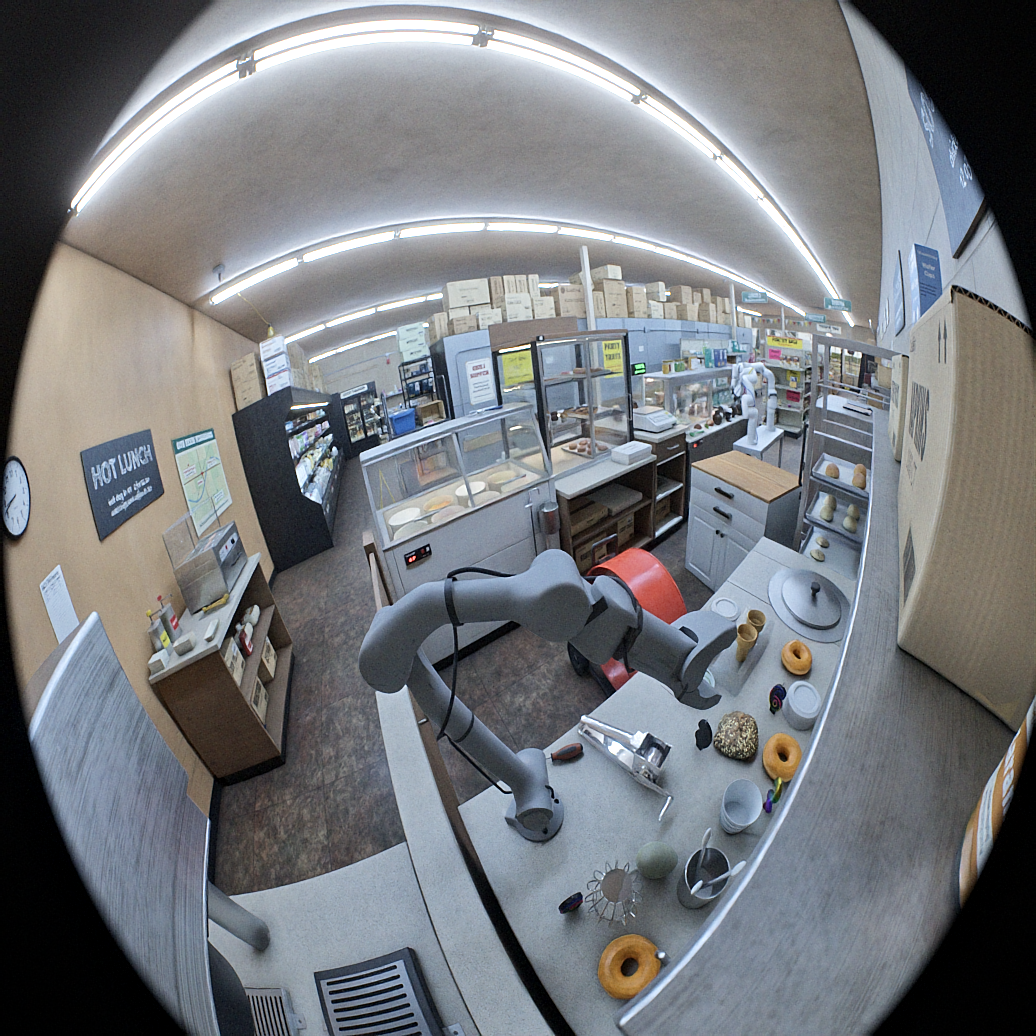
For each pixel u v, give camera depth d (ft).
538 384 7.064
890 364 6.947
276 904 1.108
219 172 2.399
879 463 0.941
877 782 0.189
